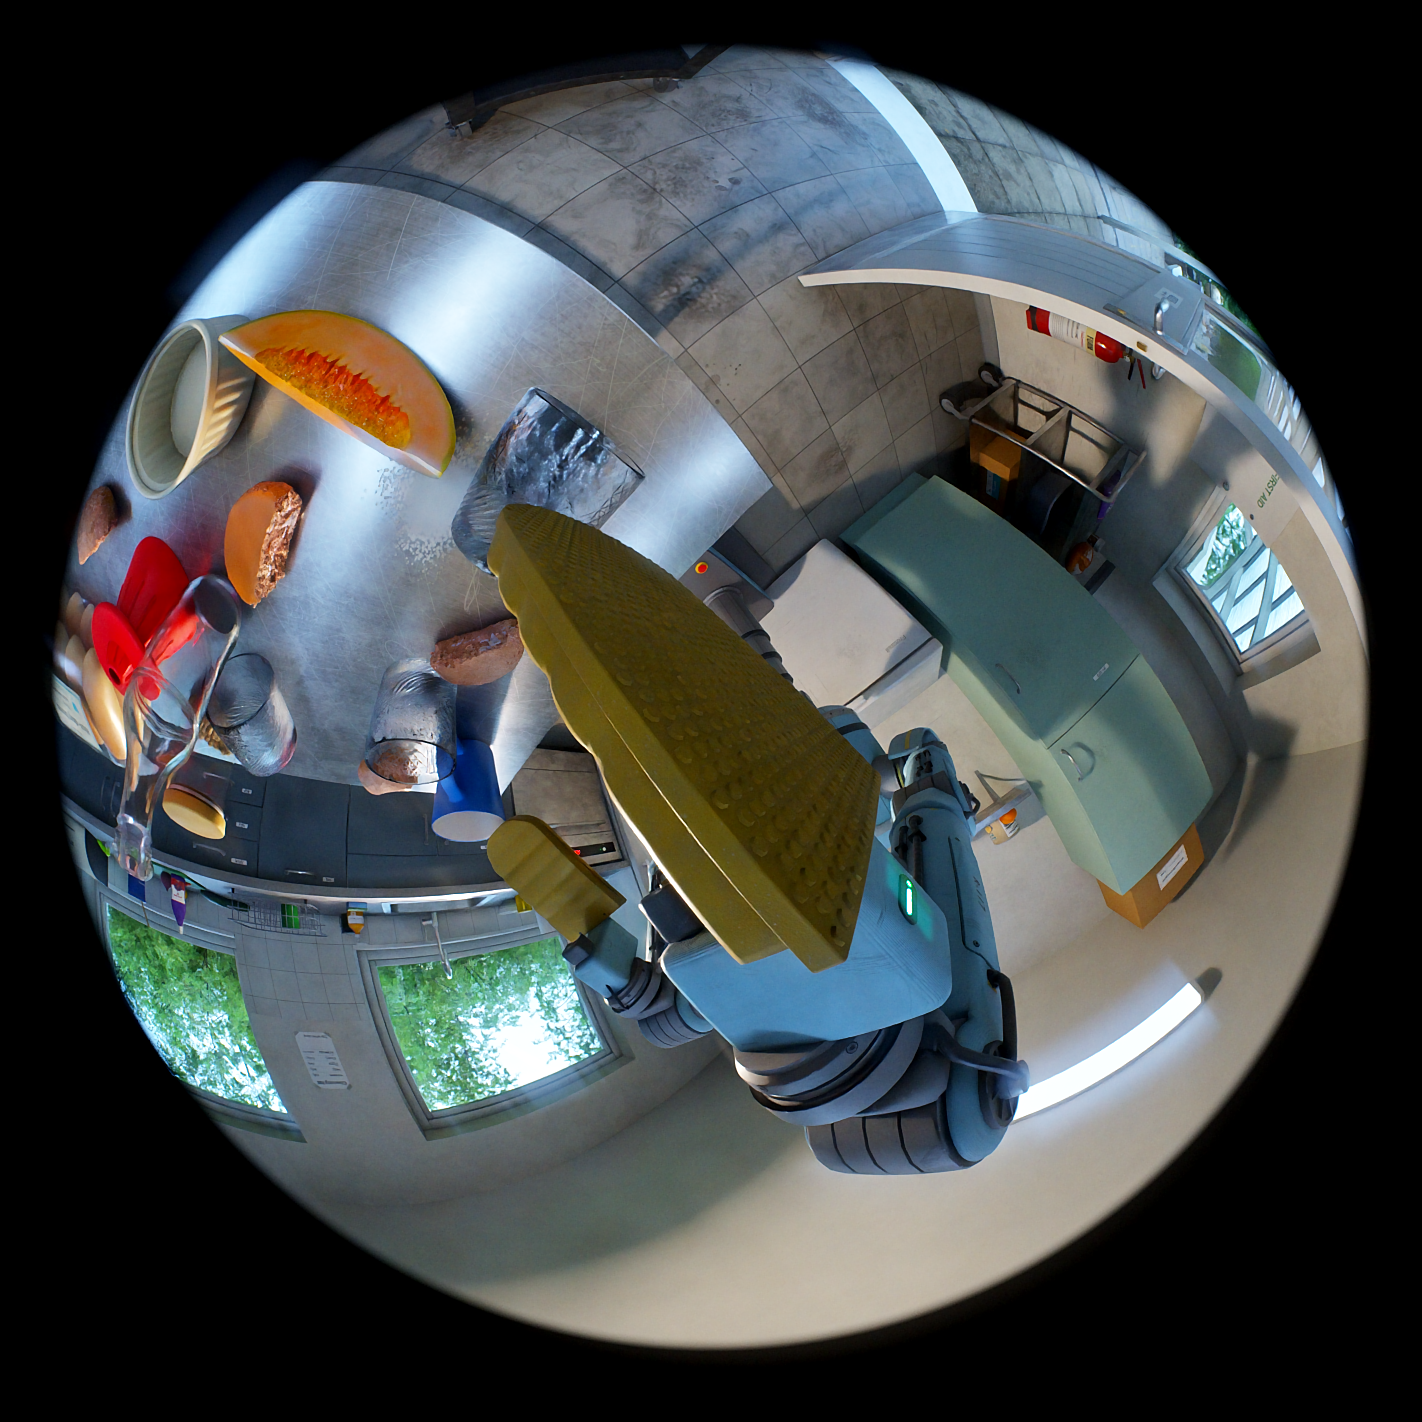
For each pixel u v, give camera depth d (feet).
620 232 0.836
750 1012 0.222
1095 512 2.324
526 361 0.354
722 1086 3.682
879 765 2.363
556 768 5.846
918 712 5.161
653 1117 2.915
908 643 3.674
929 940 0.181
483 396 0.370
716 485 0.758
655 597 0.333
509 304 0.241
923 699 5.145
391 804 3.102
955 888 0.479
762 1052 0.212
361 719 0.759
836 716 2.767
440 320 0.199
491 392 0.371
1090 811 2.033
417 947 3.290
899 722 5.341
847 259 1.103
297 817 1.841
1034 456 2.476
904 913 0.190
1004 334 1.646
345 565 0.439
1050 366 1.469
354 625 0.551
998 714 3.610
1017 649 2.938
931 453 3.974
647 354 0.432
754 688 0.297
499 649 0.751
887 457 3.864
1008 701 3.024
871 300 1.740
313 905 1.699
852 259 1.067
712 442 0.653
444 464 0.328
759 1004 0.217
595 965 0.780
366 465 0.328
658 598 0.337
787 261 1.331
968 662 3.606
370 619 0.572
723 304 1.713
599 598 0.231
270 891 1.038
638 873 5.403
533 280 0.218
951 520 3.625
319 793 2.261
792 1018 0.200
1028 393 2.250
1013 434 2.991
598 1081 3.233
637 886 5.364
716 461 0.700
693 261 1.256
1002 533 3.138
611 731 0.177
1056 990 1.815
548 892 0.997
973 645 3.302
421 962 3.184
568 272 0.230
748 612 3.794
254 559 0.200
